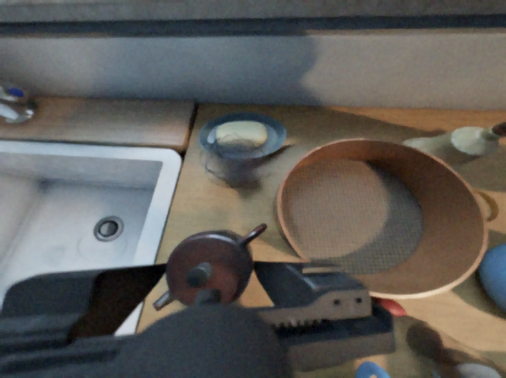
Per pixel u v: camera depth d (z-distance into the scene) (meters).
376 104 0.240
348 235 0.194
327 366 0.080
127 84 0.242
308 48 0.172
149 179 0.376
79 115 0.263
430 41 0.157
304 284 0.082
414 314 0.167
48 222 0.460
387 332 0.069
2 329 0.054
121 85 0.245
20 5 0.155
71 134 0.252
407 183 0.203
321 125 0.243
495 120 0.229
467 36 0.150
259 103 0.258
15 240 0.448
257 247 0.195
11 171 0.421
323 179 0.217
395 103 0.235
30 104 0.268
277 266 0.110
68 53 0.200
